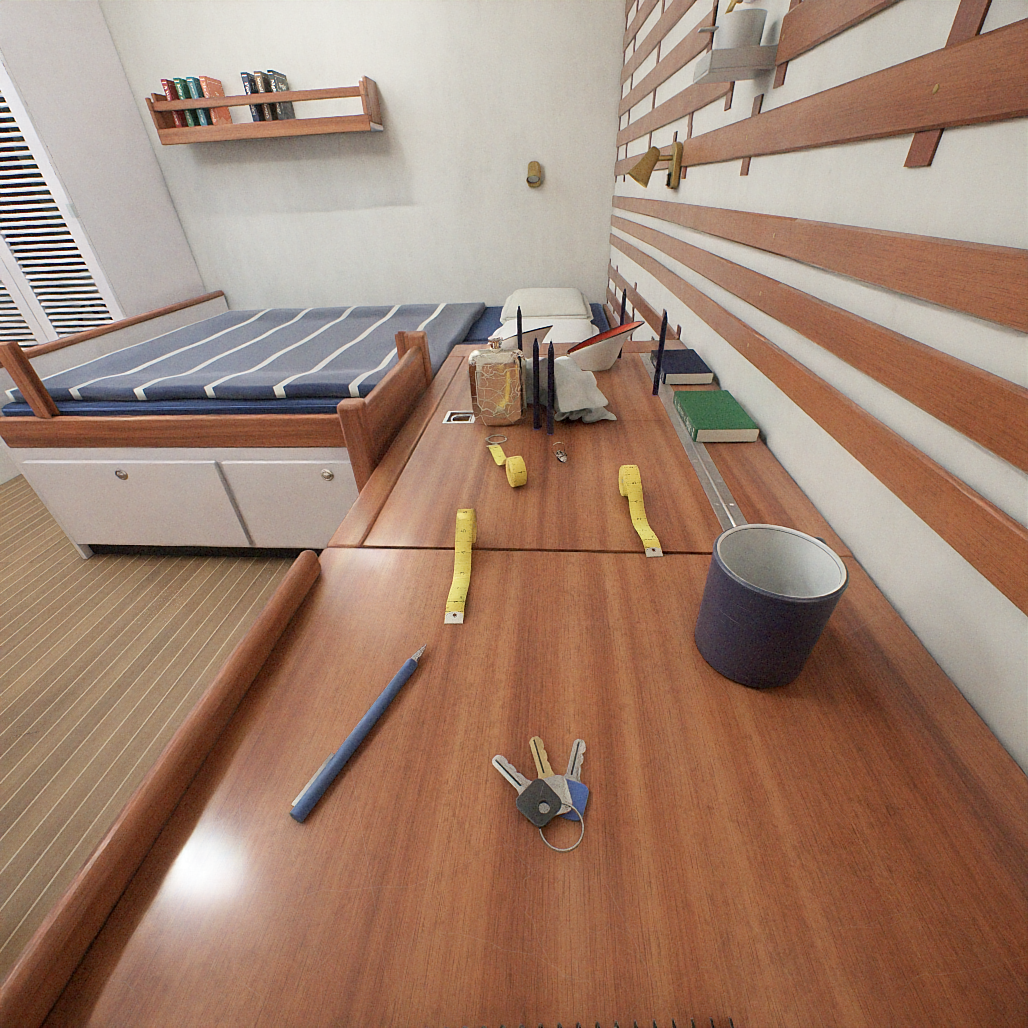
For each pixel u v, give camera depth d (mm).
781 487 569
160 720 1199
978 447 333
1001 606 315
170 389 1409
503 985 224
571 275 2287
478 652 387
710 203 926
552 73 1884
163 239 2203
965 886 247
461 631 406
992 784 287
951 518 342
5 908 889
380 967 232
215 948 240
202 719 317
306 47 1904
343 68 1930
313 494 1487
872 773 295
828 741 313
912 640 377
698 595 428
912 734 314
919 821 273
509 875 260
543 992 222
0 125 1661
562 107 1940
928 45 383
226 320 2196
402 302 2425
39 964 217
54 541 1876
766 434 668
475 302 2264
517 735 326
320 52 1909
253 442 1416
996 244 322
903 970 222
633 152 1680
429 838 277
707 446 664
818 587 342
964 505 331
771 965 226
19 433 1471
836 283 505
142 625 1476
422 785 302
